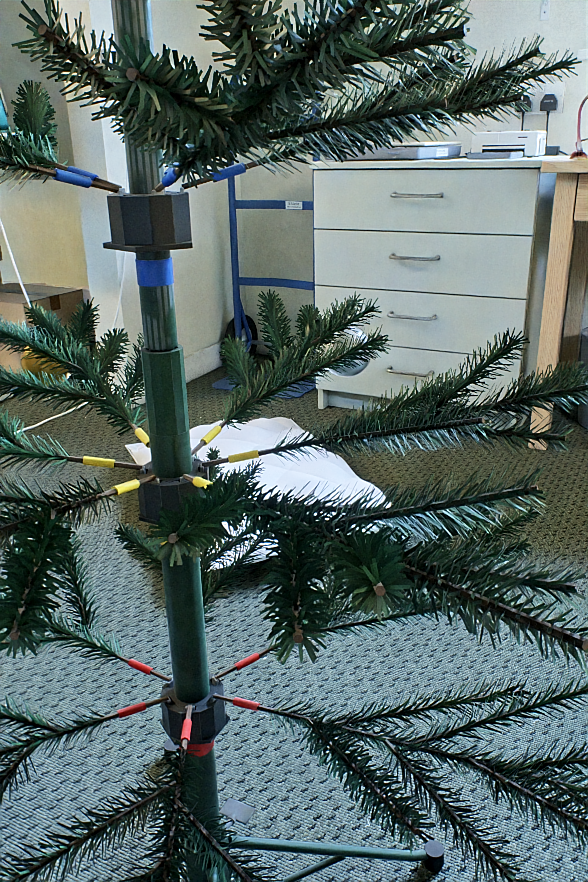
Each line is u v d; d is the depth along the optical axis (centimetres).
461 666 119.4
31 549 40.9
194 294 264.0
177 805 53.7
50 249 403.0
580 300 228.3
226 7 26.3
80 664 121.8
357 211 207.3
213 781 70.5
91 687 116.6
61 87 294.5
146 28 47.1
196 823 52.1
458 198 193.7
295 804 95.1
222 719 67.6
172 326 54.3
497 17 222.7
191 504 39.4
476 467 192.1
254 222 282.8
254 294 293.6
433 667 119.3
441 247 200.1
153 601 138.3
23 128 56.4
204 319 272.1
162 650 124.8
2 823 93.3
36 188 393.0
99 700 113.8
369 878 85.3
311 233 273.7
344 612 73.0
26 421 231.7
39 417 235.0
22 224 406.0
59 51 31.1
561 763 54.6
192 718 65.1
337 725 57.2
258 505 46.4
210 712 65.6
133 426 64.7
